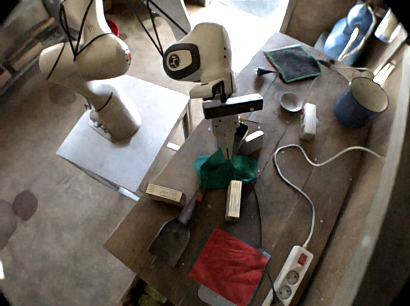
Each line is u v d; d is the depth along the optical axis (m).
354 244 0.520
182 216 0.608
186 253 0.616
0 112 1.789
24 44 1.715
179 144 1.640
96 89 0.613
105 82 0.630
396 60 0.857
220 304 0.560
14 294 1.204
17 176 1.542
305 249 0.600
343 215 0.663
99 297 1.234
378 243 0.143
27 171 1.558
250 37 2.106
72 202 1.468
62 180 1.531
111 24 1.719
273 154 0.736
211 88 0.461
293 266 0.563
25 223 1.403
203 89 0.464
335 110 0.785
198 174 0.704
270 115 0.797
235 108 0.423
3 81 1.620
